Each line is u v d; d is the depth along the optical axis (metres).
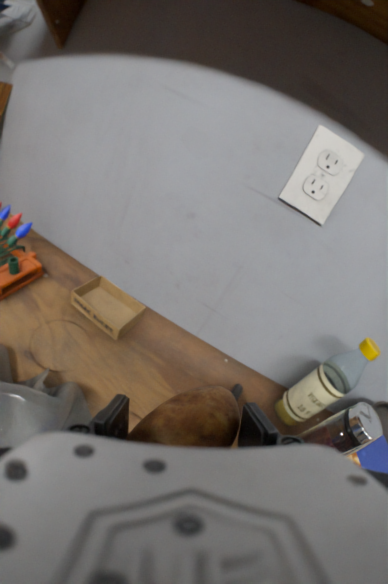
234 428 0.109
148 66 0.221
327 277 0.283
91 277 0.424
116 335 0.331
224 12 0.145
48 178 0.376
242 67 0.190
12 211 0.468
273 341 0.364
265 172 0.253
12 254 0.353
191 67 0.208
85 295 0.379
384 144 0.172
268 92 0.199
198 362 0.371
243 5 0.131
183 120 0.253
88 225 0.394
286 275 0.306
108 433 0.082
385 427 0.238
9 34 0.200
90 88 0.260
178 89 0.231
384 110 0.149
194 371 0.353
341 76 0.150
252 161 0.252
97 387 0.267
